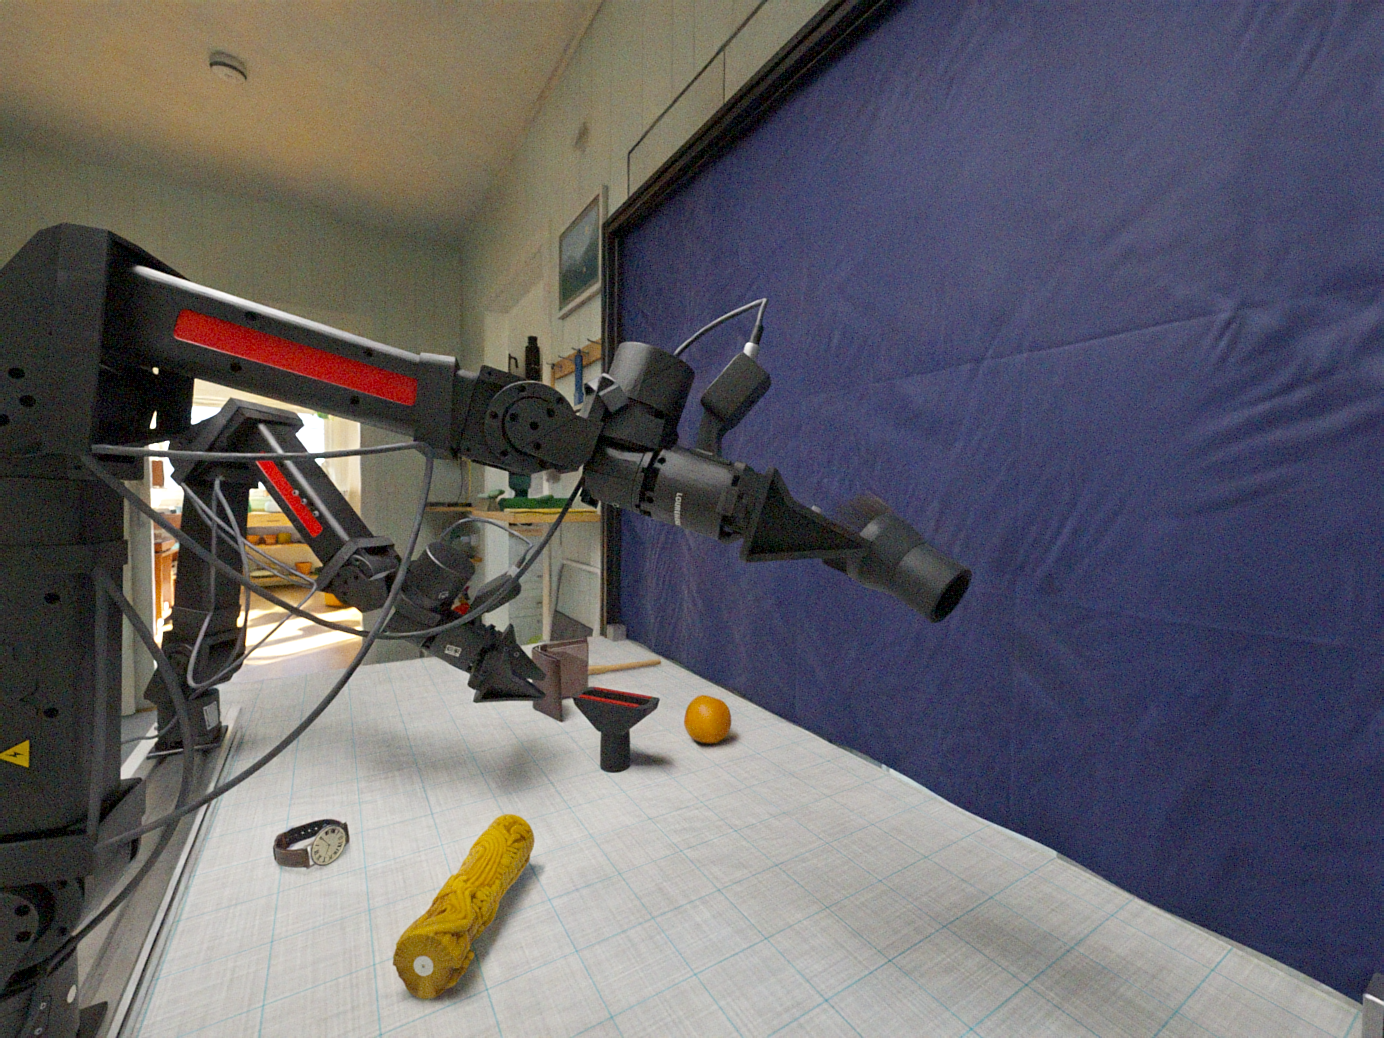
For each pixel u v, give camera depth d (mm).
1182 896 510
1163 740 519
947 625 704
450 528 727
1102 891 545
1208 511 492
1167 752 517
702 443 426
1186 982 444
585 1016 410
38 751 302
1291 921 458
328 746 838
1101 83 561
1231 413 479
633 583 1447
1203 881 499
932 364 722
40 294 284
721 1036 396
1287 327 453
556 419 382
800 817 665
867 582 388
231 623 752
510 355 3628
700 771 773
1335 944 437
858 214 820
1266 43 460
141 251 315
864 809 684
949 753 701
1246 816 477
